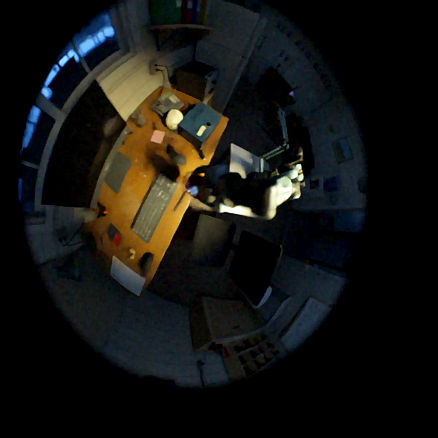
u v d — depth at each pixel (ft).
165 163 1.677
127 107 1.601
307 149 3.817
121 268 1.248
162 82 2.077
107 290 0.970
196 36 1.307
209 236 2.561
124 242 1.368
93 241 1.153
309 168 3.578
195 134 1.509
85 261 1.014
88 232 1.154
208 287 3.632
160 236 1.502
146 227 1.433
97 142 0.840
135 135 1.661
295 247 4.826
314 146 3.419
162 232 1.518
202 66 2.005
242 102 5.585
